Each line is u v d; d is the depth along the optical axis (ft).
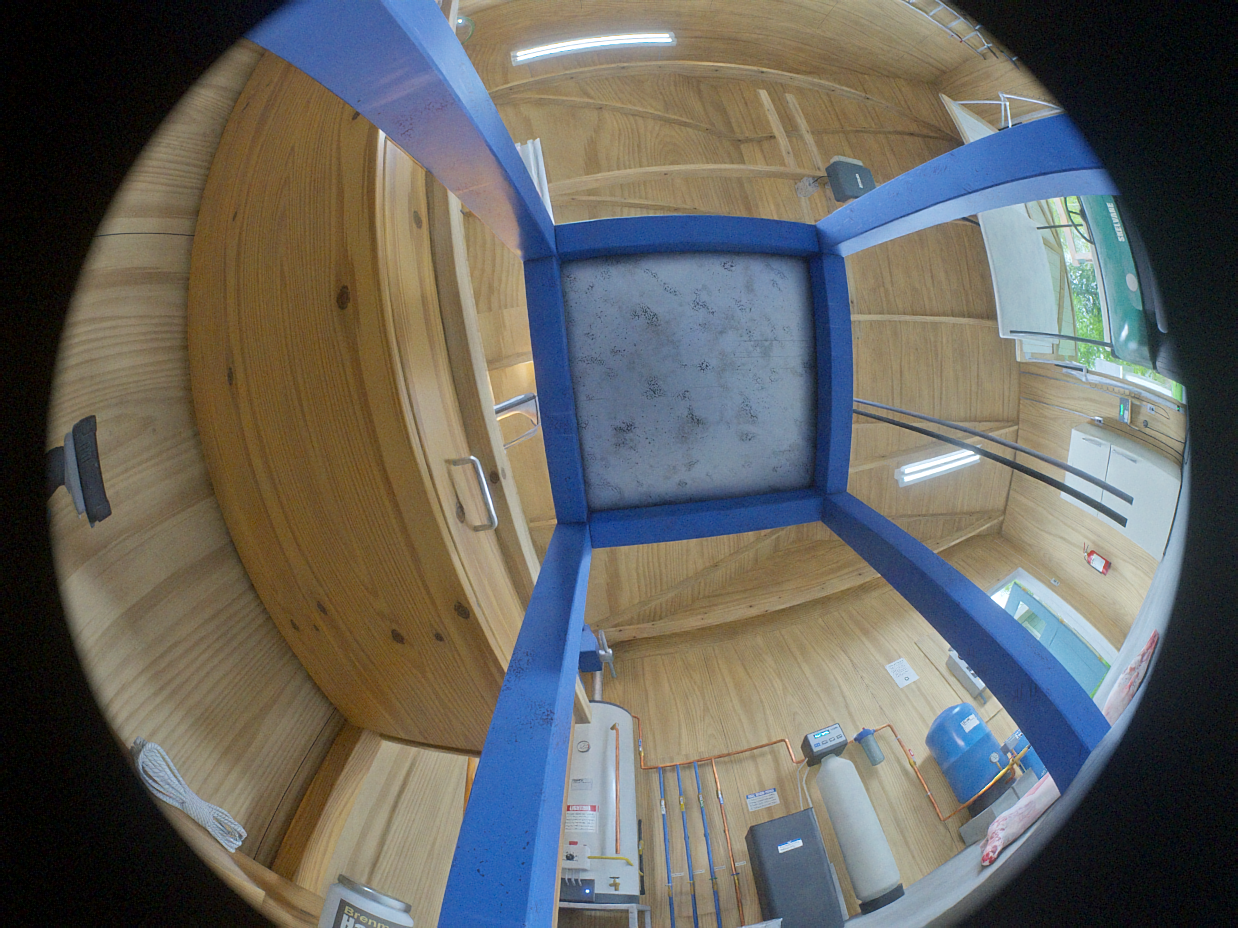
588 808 4.030
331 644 1.472
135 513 0.557
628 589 10.424
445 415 1.401
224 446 1.112
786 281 1.221
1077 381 4.012
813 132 7.662
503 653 1.491
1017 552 7.572
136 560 0.503
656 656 9.710
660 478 1.465
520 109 6.051
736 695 7.671
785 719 6.506
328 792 1.098
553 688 0.620
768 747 5.910
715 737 6.595
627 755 5.443
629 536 1.404
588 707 2.299
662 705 7.901
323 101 0.587
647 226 1.063
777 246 1.076
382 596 1.332
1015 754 1.569
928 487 10.587
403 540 1.241
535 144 4.279
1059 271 3.648
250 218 0.760
